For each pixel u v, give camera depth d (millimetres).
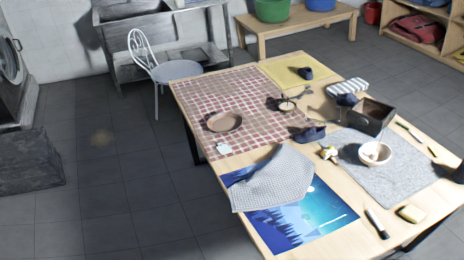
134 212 1612
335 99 1388
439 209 660
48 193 1779
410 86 2432
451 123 1853
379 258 1005
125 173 1970
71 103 2915
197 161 1981
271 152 1127
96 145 2292
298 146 1134
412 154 937
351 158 1004
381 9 3624
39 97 3054
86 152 2212
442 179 777
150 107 2756
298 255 647
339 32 3720
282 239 719
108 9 3131
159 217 1563
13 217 1536
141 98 2913
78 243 1361
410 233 612
